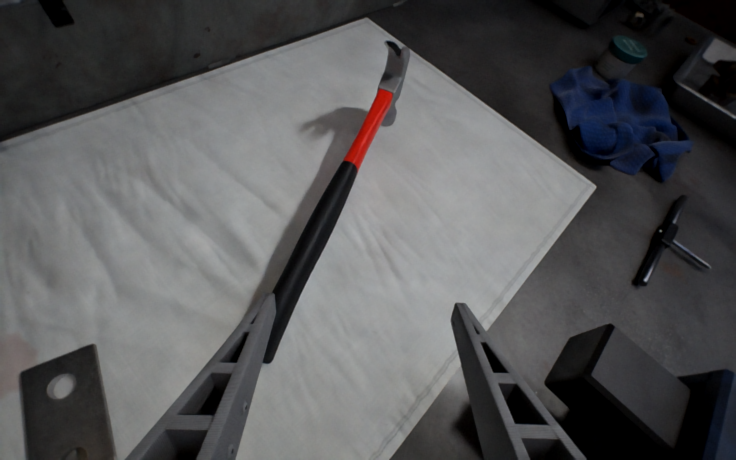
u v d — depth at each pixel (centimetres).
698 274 39.9
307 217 33.6
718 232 44.5
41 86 31.4
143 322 26.0
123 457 21.7
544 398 29.0
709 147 55.0
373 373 27.2
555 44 63.3
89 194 30.5
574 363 22.2
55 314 25.2
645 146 47.1
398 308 30.5
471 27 60.4
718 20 104.9
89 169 31.8
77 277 26.8
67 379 23.2
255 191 34.0
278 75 43.7
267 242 31.3
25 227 28.0
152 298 27.0
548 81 55.9
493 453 9.0
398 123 43.3
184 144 35.3
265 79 42.8
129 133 34.7
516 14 66.7
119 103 36.4
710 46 70.5
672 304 36.9
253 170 35.3
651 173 48.4
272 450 23.4
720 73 61.0
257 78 42.7
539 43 62.2
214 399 9.6
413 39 54.6
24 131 32.6
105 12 31.0
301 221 33.2
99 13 30.8
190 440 8.0
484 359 10.4
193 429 7.8
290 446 23.7
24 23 27.7
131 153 33.5
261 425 24.0
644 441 19.7
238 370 9.3
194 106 38.3
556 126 49.8
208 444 7.5
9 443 21.0
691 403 20.5
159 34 35.5
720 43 69.5
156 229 30.0
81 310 25.6
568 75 54.9
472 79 52.0
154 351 25.2
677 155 46.5
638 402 19.9
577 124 50.0
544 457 8.8
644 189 46.2
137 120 35.7
